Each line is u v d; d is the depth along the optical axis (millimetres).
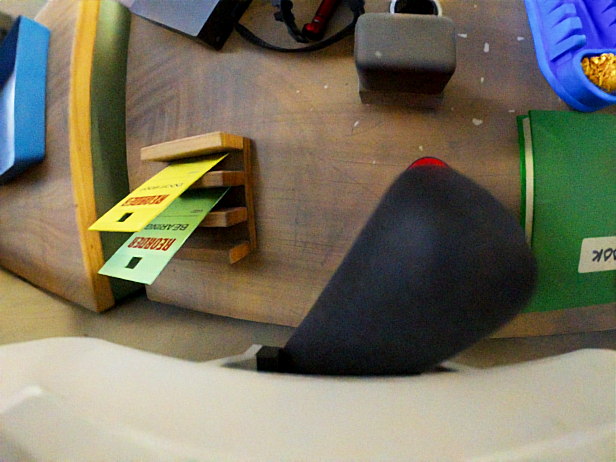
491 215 52
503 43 143
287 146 209
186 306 278
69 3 186
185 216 188
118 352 68
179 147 187
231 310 259
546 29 117
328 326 78
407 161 185
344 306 70
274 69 198
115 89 270
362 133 190
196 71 219
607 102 104
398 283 53
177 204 208
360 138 191
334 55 183
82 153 231
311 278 225
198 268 261
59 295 287
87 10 192
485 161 167
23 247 314
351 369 75
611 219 124
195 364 70
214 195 207
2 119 279
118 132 286
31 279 325
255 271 240
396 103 169
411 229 50
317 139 201
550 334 171
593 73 102
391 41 104
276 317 244
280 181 216
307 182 210
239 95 212
